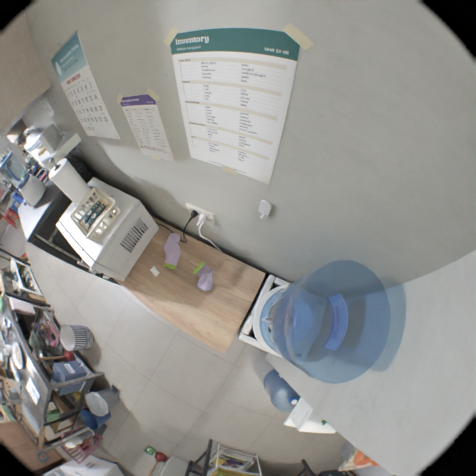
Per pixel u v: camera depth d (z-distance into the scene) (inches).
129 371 47.02
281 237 20.54
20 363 16.95
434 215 6.29
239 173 15.03
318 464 21.49
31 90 7.85
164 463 24.77
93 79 9.75
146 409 39.92
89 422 26.15
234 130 11.22
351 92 5.16
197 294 29.01
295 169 11.62
